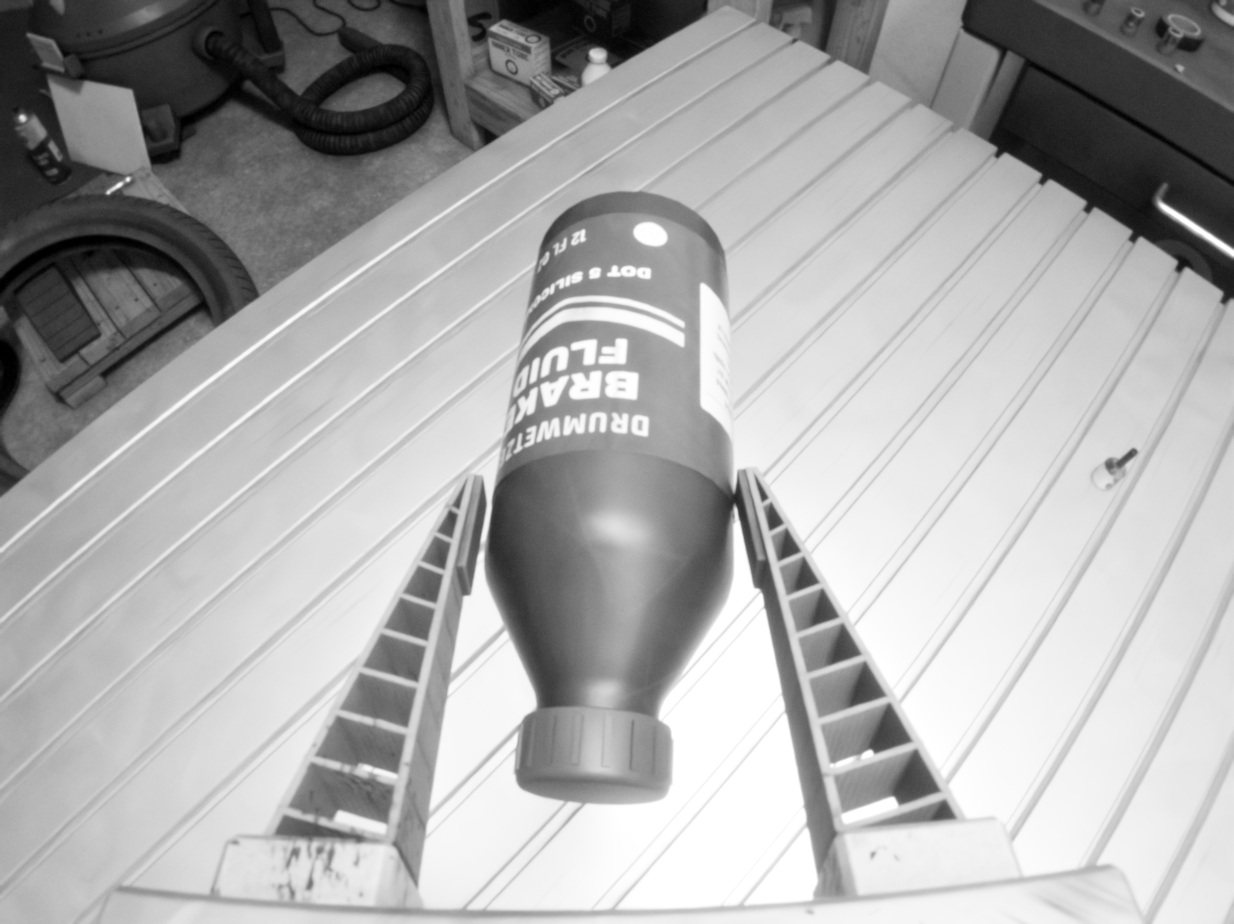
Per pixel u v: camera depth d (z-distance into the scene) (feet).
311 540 1.756
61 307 4.417
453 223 2.254
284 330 2.075
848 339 2.061
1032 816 1.475
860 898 0.265
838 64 2.696
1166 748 1.534
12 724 1.515
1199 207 2.319
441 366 1.999
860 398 1.969
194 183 5.777
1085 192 4.260
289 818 0.362
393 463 1.858
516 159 2.396
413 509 1.799
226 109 6.253
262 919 0.254
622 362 0.596
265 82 5.477
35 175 5.886
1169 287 2.255
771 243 2.229
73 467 1.839
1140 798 1.484
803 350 2.089
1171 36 2.397
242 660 1.616
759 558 0.526
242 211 5.604
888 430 1.923
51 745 1.514
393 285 2.134
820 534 1.826
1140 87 2.196
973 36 2.516
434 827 1.498
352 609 1.678
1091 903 0.253
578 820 1.476
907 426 1.976
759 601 1.744
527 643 0.539
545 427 0.579
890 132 2.505
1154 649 1.646
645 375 0.591
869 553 1.761
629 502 0.529
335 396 1.950
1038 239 2.276
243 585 1.698
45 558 1.714
